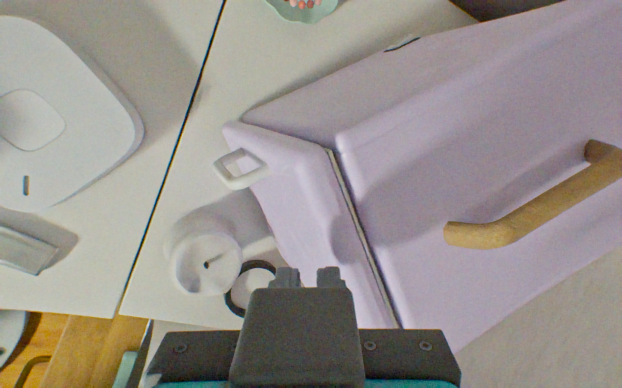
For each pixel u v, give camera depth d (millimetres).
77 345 552
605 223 300
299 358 95
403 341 131
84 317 547
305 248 293
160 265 448
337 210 216
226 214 462
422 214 238
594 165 245
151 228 436
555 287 428
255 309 112
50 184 356
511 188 259
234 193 460
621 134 283
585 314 399
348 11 463
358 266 229
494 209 258
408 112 219
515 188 260
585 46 253
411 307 251
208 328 567
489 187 252
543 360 419
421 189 233
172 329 541
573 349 400
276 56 443
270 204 352
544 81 249
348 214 221
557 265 292
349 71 414
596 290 397
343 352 96
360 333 134
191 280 394
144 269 443
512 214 230
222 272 404
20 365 1134
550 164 267
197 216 437
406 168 226
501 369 454
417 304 252
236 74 432
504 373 450
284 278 178
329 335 102
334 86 361
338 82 373
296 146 216
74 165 359
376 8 474
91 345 559
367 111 227
